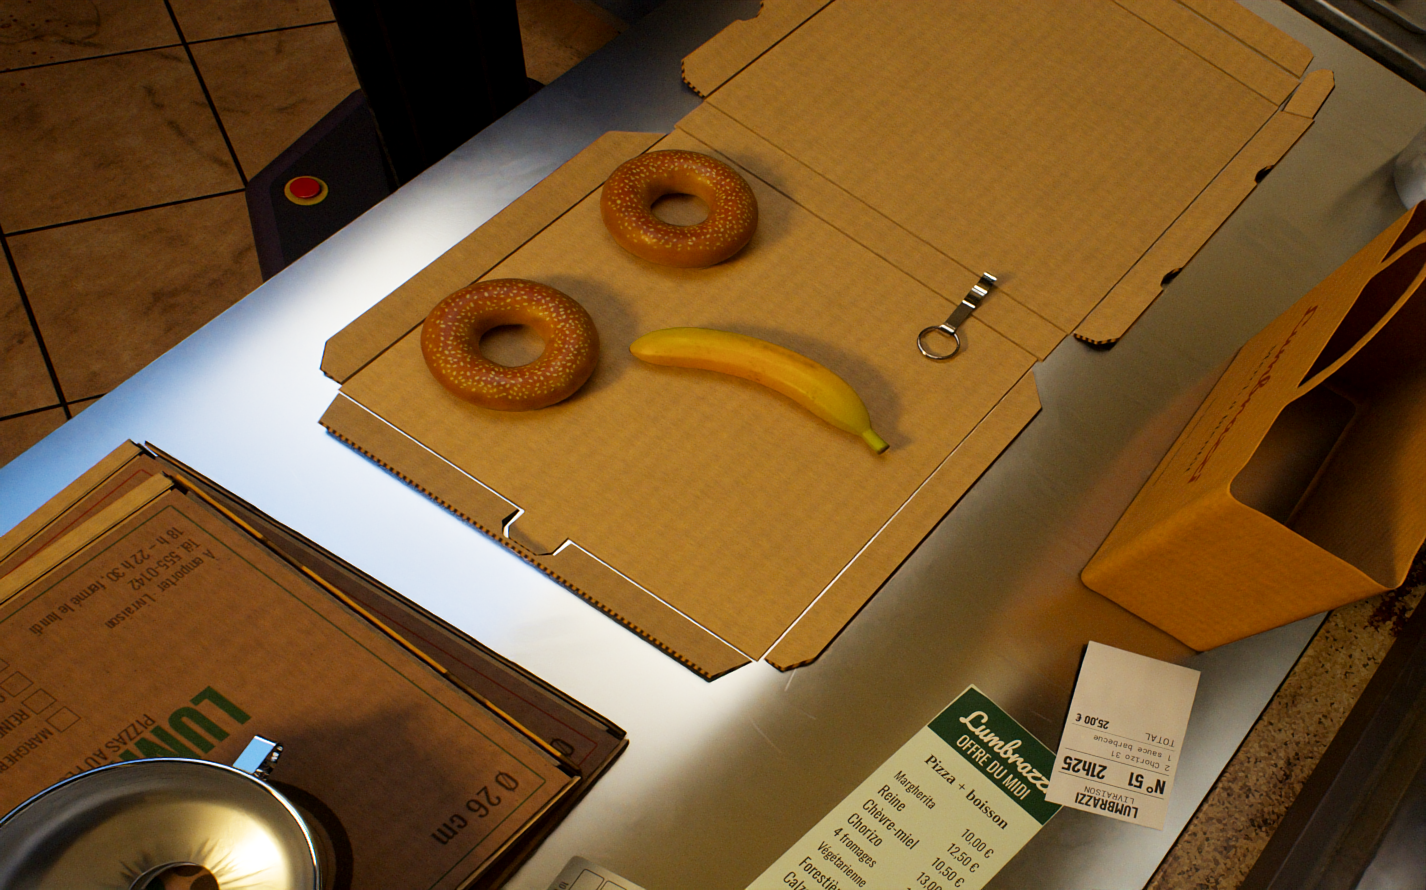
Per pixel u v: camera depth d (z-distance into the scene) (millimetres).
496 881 627
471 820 595
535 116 840
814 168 871
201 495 628
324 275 764
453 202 802
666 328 772
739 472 773
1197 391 877
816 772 718
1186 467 746
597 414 766
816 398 774
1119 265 899
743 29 893
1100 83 961
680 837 688
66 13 1753
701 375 792
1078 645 784
